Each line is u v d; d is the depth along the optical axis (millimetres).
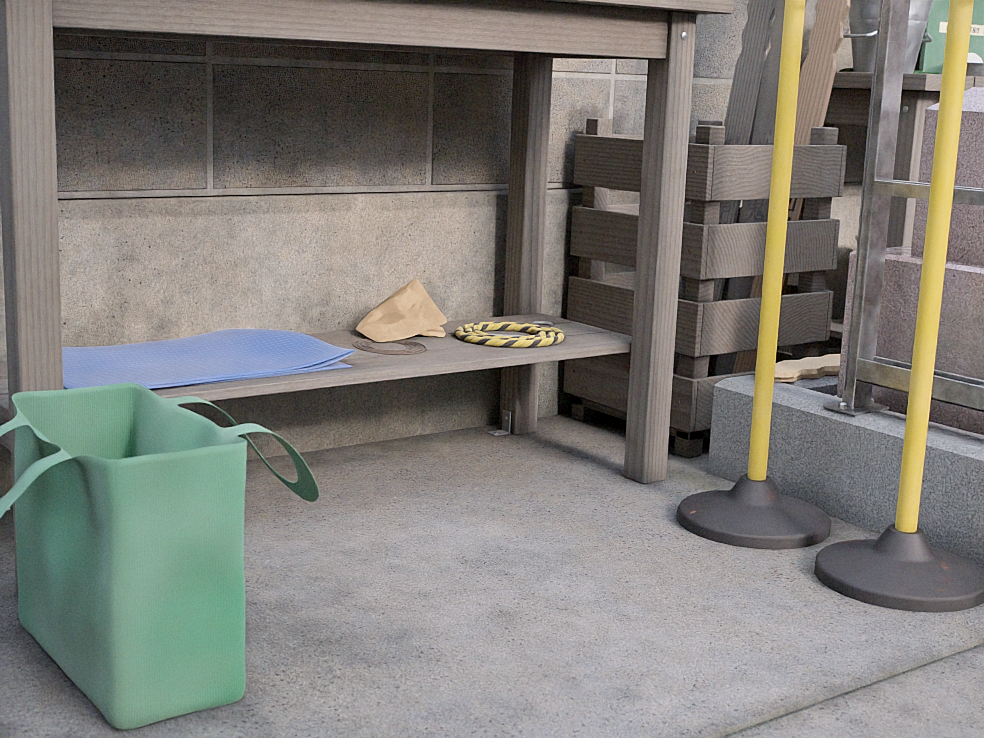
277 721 1306
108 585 1246
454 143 2315
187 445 1425
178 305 2061
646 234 2067
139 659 1268
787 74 1810
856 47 2606
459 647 1492
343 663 1441
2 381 1715
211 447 1281
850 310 2074
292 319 2182
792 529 1865
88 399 1500
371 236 2239
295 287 2174
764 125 2484
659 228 2044
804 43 2776
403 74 2231
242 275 2114
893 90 1897
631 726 1323
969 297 1901
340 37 1674
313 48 2126
